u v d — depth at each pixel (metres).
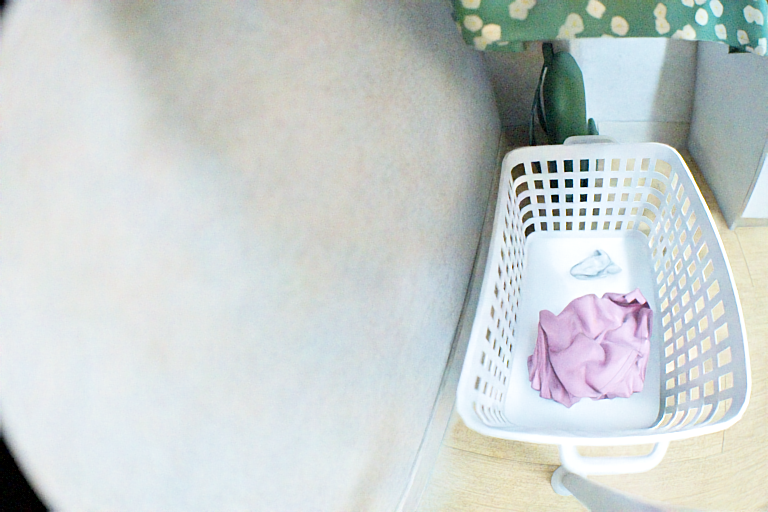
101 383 0.066
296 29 0.190
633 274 0.535
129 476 0.055
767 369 0.195
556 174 0.576
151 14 0.085
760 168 0.293
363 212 0.281
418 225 0.388
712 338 0.230
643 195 0.513
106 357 0.074
